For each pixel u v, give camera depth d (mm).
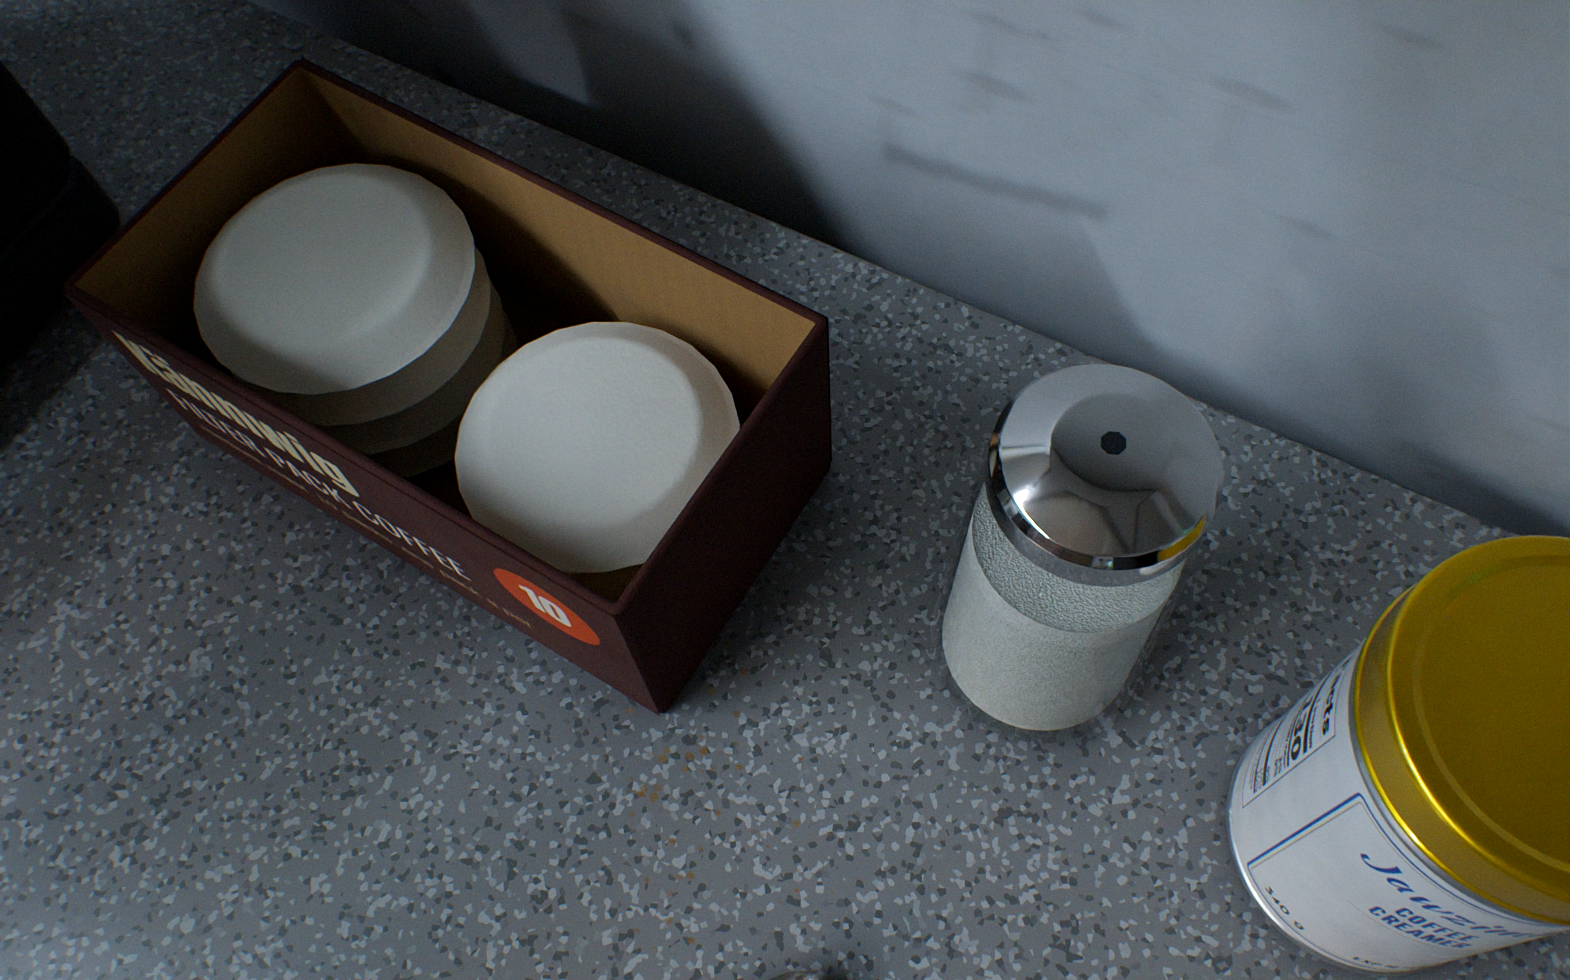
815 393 379
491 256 445
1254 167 381
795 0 419
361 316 374
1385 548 419
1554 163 330
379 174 402
